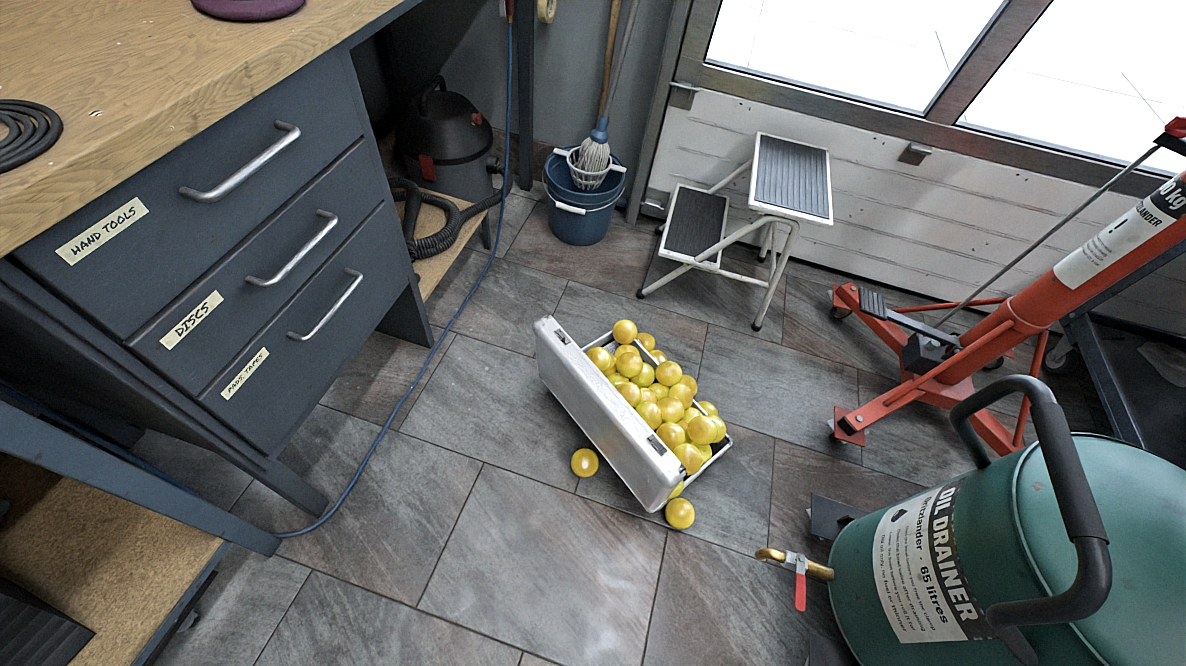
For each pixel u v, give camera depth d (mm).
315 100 695
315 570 1035
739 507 1214
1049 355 1600
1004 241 1482
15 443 521
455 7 1489
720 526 1181
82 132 453
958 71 1191
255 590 1001
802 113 1374
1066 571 556
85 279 485
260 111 615
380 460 1186
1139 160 873
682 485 1069
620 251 1721
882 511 935
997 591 614
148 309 555
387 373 1330
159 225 538
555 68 1540
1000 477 665
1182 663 499
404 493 1146
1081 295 999
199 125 529
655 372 1274
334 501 1119
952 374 1283
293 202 715
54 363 663
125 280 522
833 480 1285
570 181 1744
